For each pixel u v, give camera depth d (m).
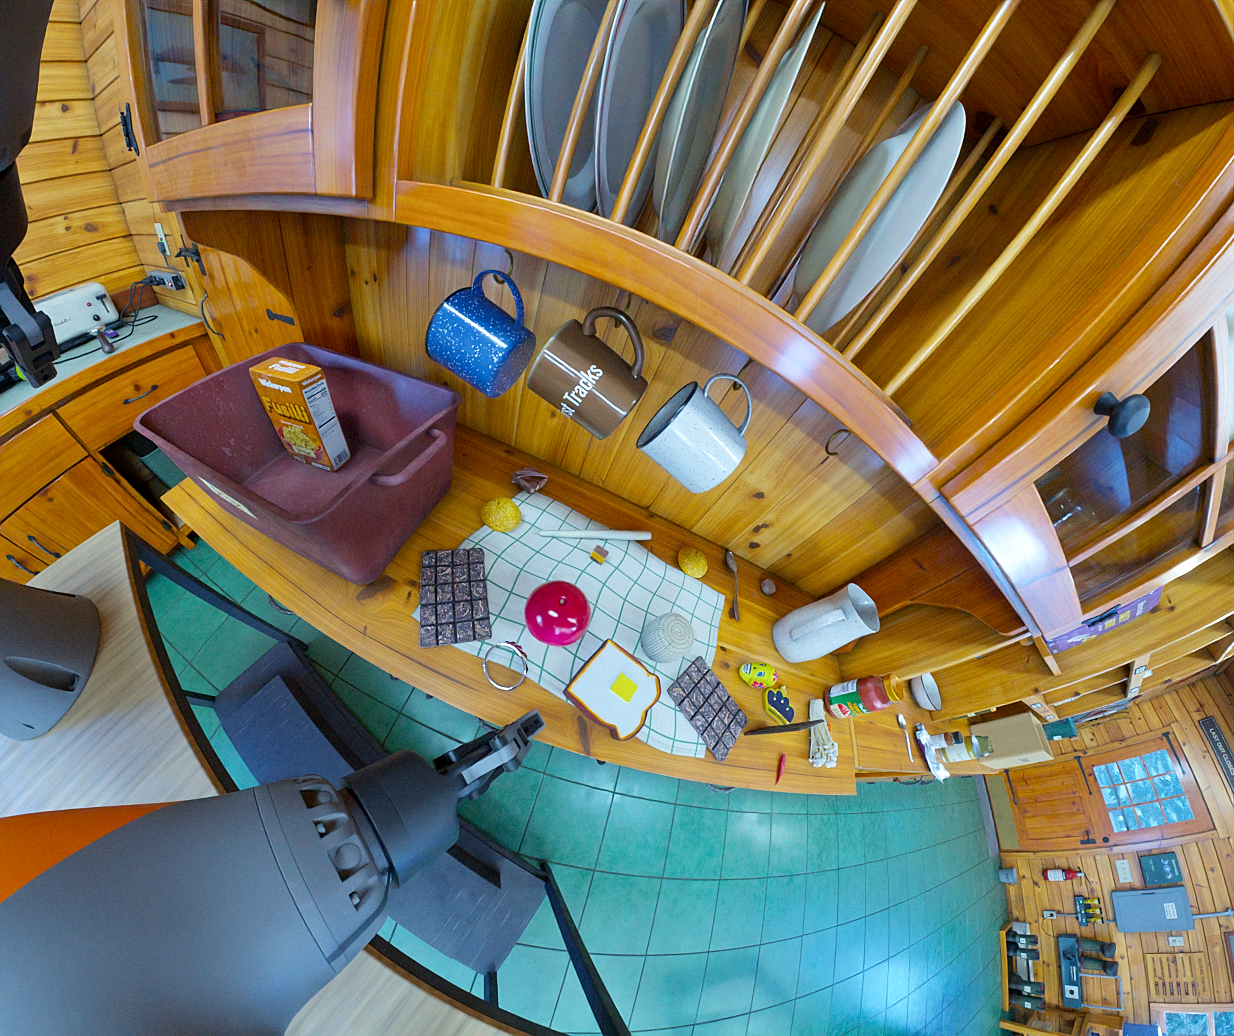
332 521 0.221
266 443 0.338
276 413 0.305
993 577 0.195
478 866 0.547
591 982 0.246
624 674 0.387
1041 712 0.438
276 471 0.357
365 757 0.632
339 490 0.395
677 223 0.228
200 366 0.532
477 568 0.415
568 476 0.635
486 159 0.146
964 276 0.140
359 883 0.063
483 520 0.464
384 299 0.409
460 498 0.491
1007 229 0.090
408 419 0.415
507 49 0.076
